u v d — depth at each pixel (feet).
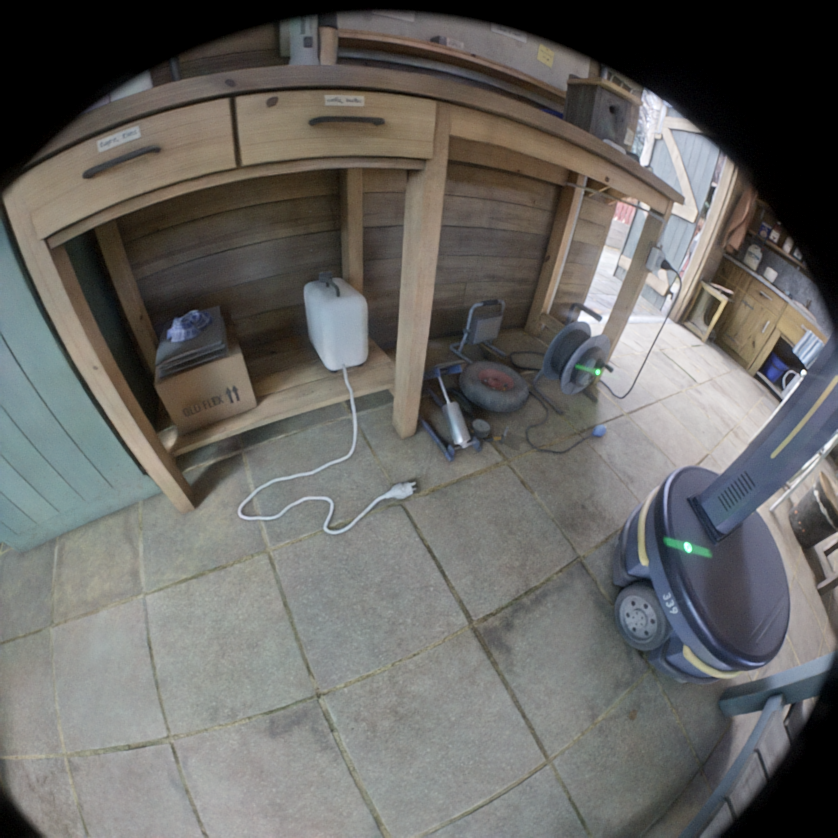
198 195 1.859
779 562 1.449
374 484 2.884
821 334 2.841
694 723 1.533
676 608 1.519
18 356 1.193
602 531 2.632
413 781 1.573
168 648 1.984
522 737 1.709
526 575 2.408
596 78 0.951
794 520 2.540
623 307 3.013
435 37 1.022
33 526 2.164
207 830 1.250
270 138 0.906
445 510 2.748
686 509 1.755
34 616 1.922
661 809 1.172
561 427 3.413
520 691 1.900
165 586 2.267
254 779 1.525
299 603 2.262
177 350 2.067
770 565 1.445
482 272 3.701
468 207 2.880
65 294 1.006
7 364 1.168
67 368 1.480
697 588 1.414
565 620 2.182
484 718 1.806
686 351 5.466
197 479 2.886
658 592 1.683
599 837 1.168
